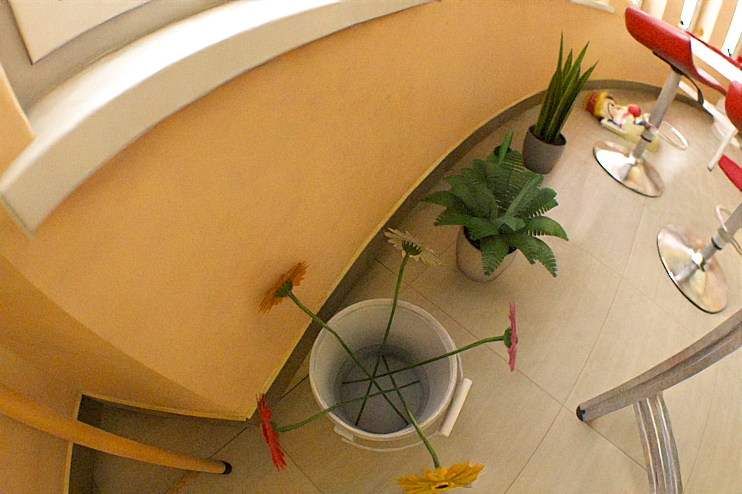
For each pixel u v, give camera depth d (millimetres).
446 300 727
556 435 524
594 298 715
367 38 393
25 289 142
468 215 617
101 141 135
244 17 220
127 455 251
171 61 154
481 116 1036
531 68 1125
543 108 883
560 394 576
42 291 144
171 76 157
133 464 473
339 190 523
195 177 256
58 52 185
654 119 867
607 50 1404
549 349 641
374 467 511
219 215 303
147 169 206
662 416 333
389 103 539
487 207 617
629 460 462
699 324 636
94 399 501
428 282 758
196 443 522
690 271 720
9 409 118
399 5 344
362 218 660
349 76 403
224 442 529
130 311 229
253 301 416
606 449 488
